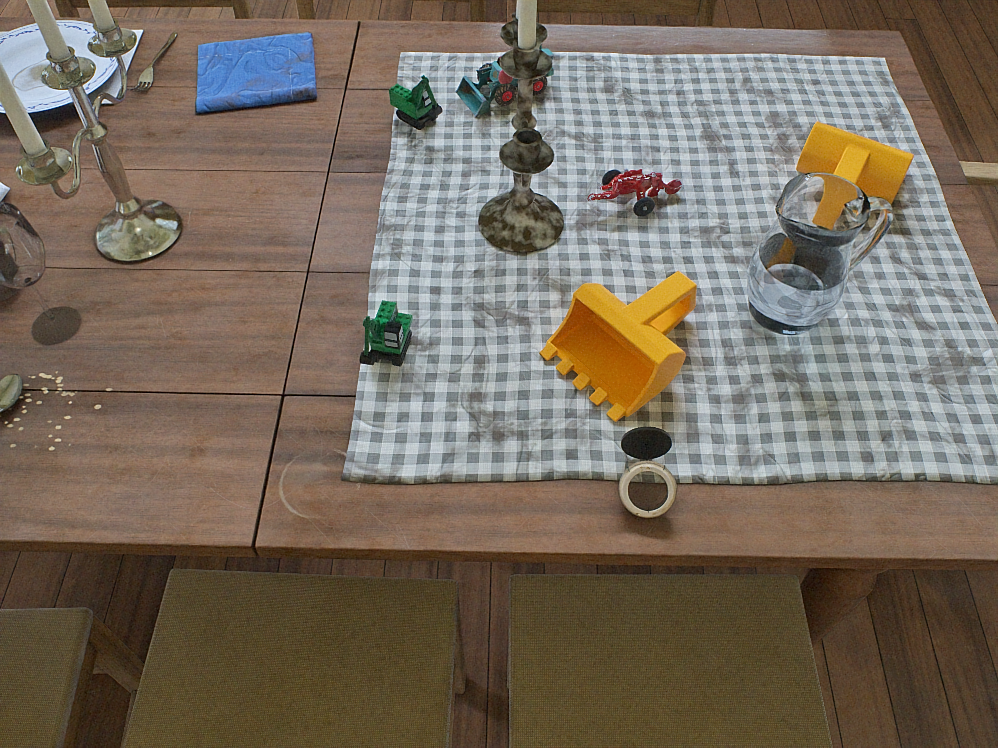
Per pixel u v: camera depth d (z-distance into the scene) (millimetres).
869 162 1282
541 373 1134
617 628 1242
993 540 999
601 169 1369
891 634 1706
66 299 1204
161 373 1130
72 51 1046
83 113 1102
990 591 1759
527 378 1129
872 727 1602
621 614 1254
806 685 1196
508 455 1060
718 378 1132
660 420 1092
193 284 1222
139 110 1450
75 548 1001
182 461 1053
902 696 1635
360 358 1079
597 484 1039
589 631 1239
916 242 1280
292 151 1390
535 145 1009
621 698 1184
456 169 1366
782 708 1177
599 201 1326
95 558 1788
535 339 1167
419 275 1233
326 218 1301
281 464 1052
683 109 1459
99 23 1137
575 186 1345
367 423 1086
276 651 1218
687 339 1169
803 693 1189
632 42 1574
